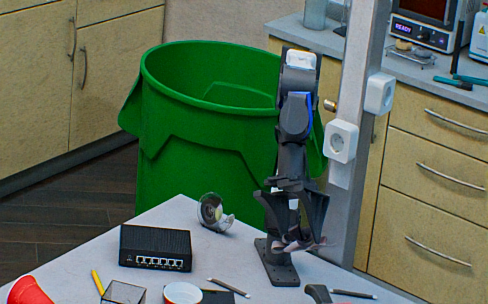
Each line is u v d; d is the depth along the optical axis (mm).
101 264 2639
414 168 4165
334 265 2798
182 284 2367
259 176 3799
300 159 2257
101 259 2659
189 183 3814
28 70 4731
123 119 4046
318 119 4005
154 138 3853
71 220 4779
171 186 3853
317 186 2280
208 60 4259
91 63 5072
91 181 5130
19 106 4736
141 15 5303
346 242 2793
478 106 3961
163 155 3852
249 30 5217
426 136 4115
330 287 2699
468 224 4088
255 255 2784
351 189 2747
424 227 4187
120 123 4053
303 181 2198
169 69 4182
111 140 5441
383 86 2650
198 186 3806
